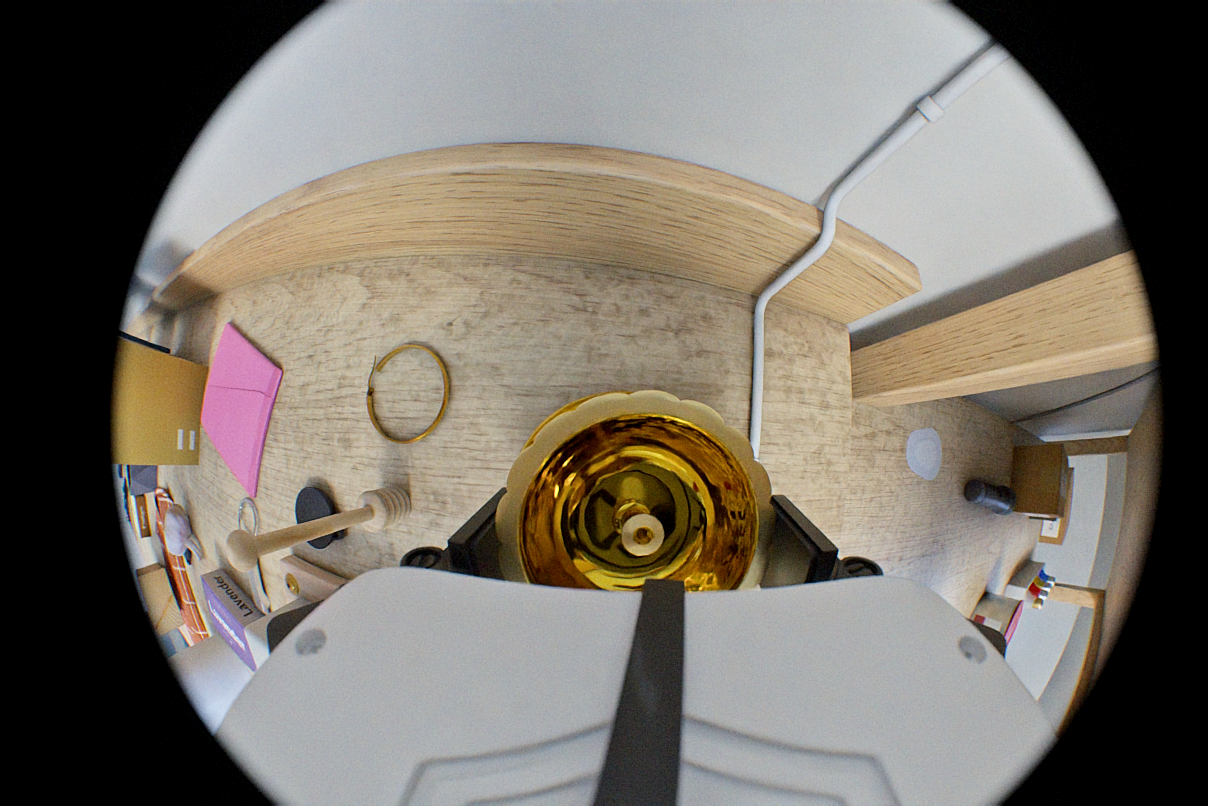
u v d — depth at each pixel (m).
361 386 0.139
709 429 0.090
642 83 0.068
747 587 0.089
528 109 0.078
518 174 0.096
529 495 0.085
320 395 0.133
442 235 0.132
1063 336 0.051
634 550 0.089
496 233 0.136
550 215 0.124
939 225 0.091
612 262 0.163
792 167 0.096
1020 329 0.081
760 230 0.120
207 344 0.100
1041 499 0.226
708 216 0.117
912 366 0.169
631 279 0.168
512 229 0.133
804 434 0.178
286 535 0.057
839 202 0.100
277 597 0.110
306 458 0.128
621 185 0.104
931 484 0.250
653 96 0.073
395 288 0.145
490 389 0.152
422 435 0.140
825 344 0.186
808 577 0.068
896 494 0.238
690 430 0.095
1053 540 0.407
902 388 0.178
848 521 0.226
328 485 0.131
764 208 0.106
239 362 0.109
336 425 0.134
